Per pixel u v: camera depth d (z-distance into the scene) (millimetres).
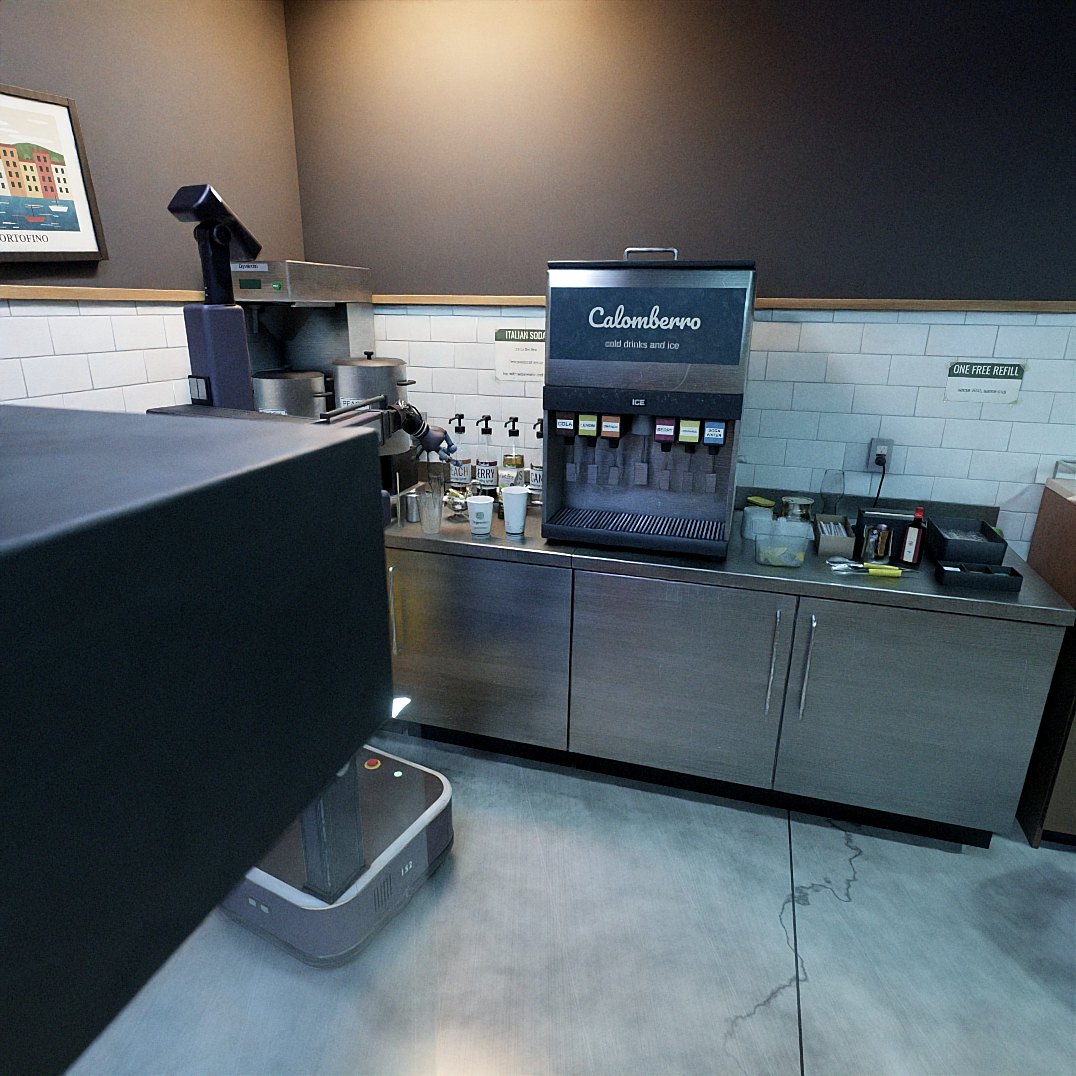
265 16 2592
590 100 2471
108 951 151
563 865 2122
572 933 1892
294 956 1766
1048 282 2246
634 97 2429
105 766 145
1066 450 2368
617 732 2361
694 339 1958
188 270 2368
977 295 2311
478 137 2615
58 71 1877
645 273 1944
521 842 2210
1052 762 2135
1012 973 1794
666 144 2443
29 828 130
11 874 128
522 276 2719
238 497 175
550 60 2470
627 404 2065
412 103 2647
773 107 2321
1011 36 2096
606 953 1835
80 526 134
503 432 2930
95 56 1972
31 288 1853
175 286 2323
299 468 198
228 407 1608
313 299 2466
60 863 137
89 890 144
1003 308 2289
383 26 2597
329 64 2693
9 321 1821
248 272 2361
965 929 1919
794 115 2311
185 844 170
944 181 2247
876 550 2113
